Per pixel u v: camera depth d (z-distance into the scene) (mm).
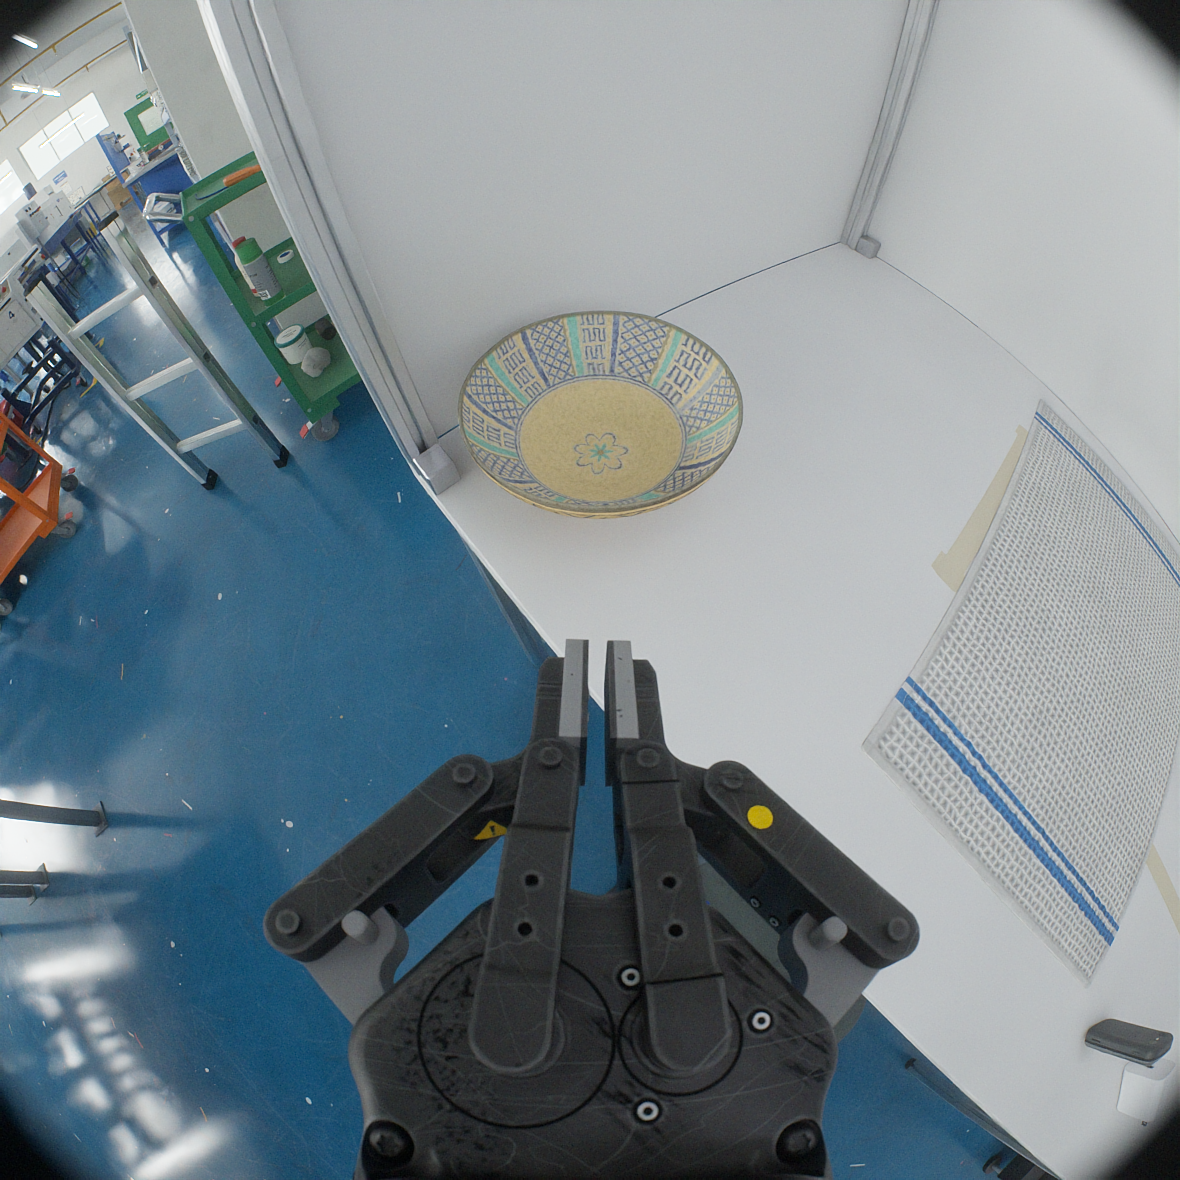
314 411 1271
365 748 1041
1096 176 214
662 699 325
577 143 264
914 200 456
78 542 1350
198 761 1015
